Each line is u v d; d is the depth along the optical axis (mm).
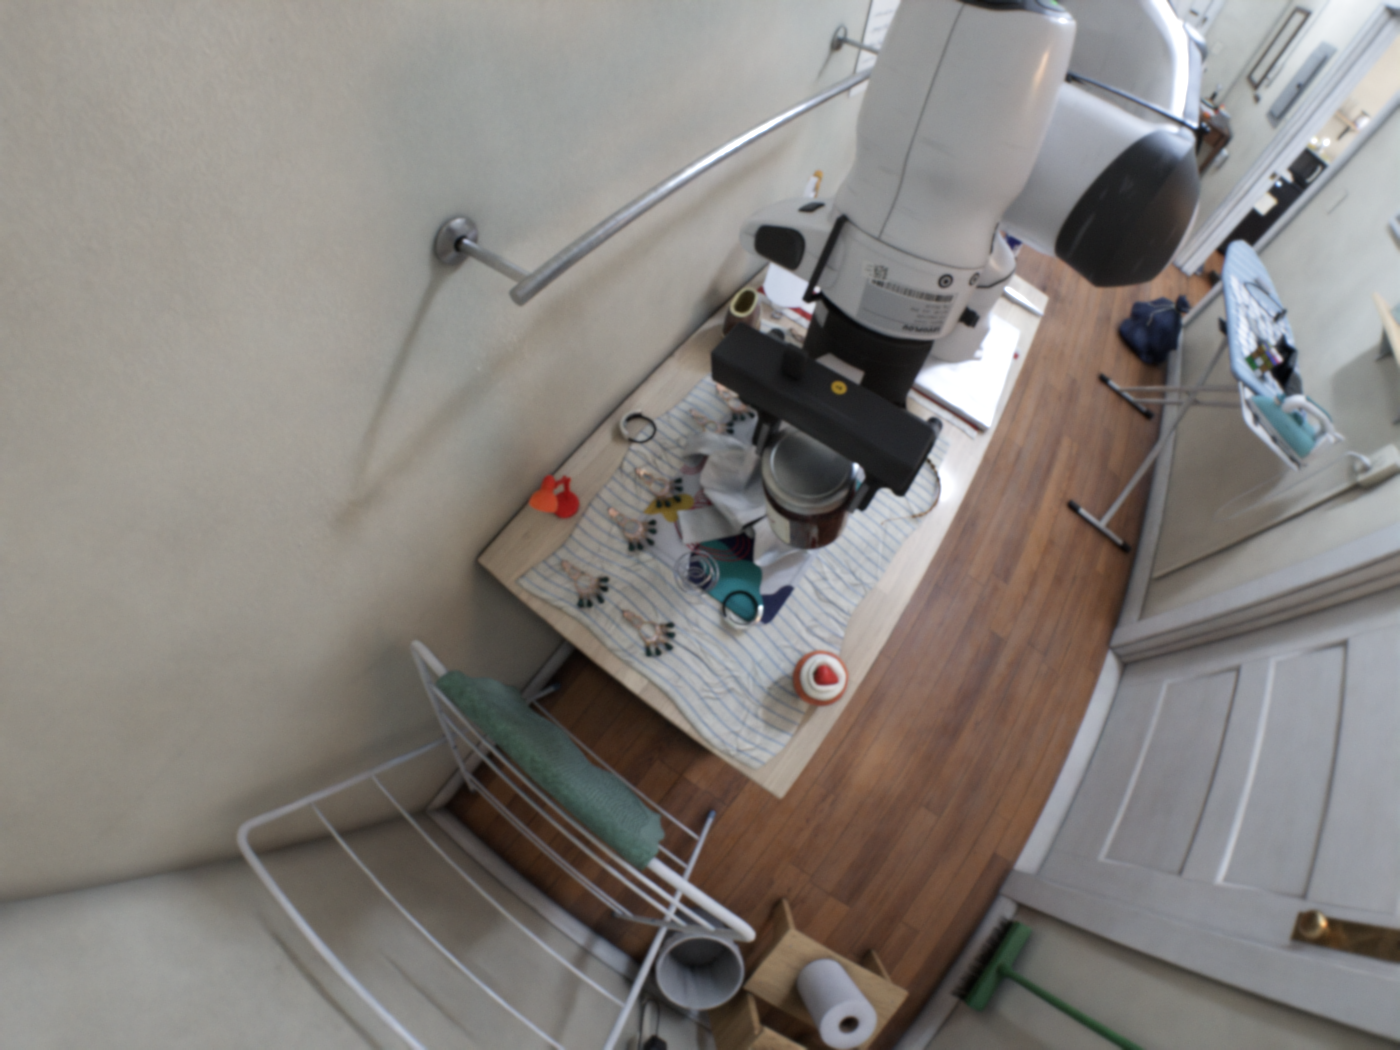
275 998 391
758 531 710
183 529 307
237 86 179
